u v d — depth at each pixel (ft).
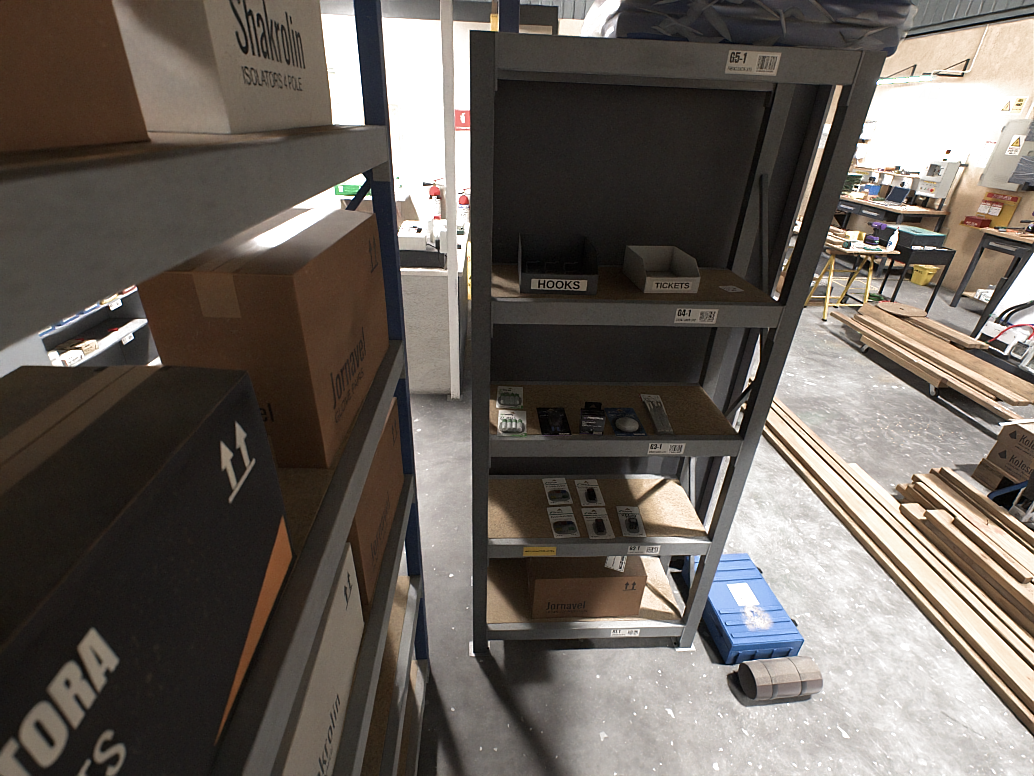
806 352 15.072
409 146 16.592
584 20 28.597
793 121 4.835
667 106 4.719
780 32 3.559
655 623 6.271
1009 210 19.236
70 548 0.916
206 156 1.135
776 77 3.414
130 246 0.893
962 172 21.169
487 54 3.268
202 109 1.625
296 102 2.295
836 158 3.685
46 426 1.241
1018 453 9.111
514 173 4.934
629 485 6.364
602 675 6.128
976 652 6.443
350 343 2.774
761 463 10.069
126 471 1.105
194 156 1.090
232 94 1.669
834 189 3.791
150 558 1.085
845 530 8.484
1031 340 13.265
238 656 1.488
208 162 1.143
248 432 1.561
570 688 5.975
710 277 4.915
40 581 0.851
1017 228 18.077
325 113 2.777
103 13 1.115
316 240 2.502
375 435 2.938
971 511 8.088
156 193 0.963
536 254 4.948
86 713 0.906
